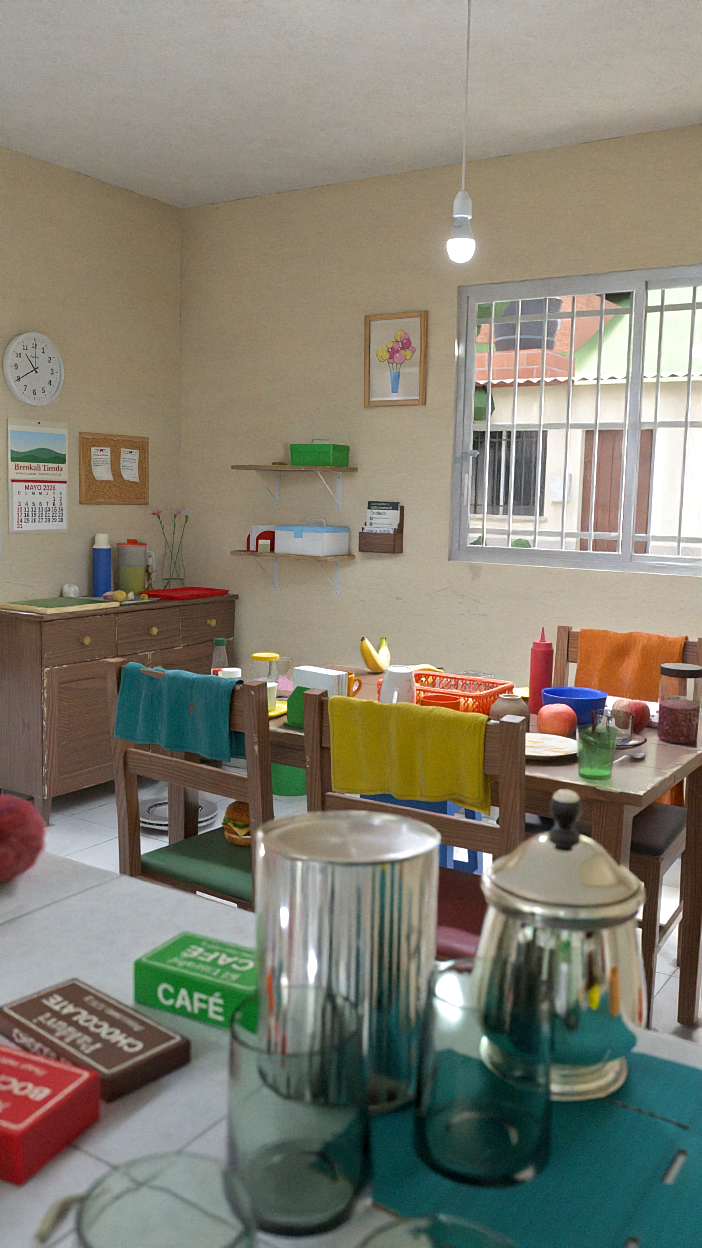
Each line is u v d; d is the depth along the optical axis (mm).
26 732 3888
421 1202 515
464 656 4169
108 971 759
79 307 4298
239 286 4604
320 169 4118
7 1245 484
